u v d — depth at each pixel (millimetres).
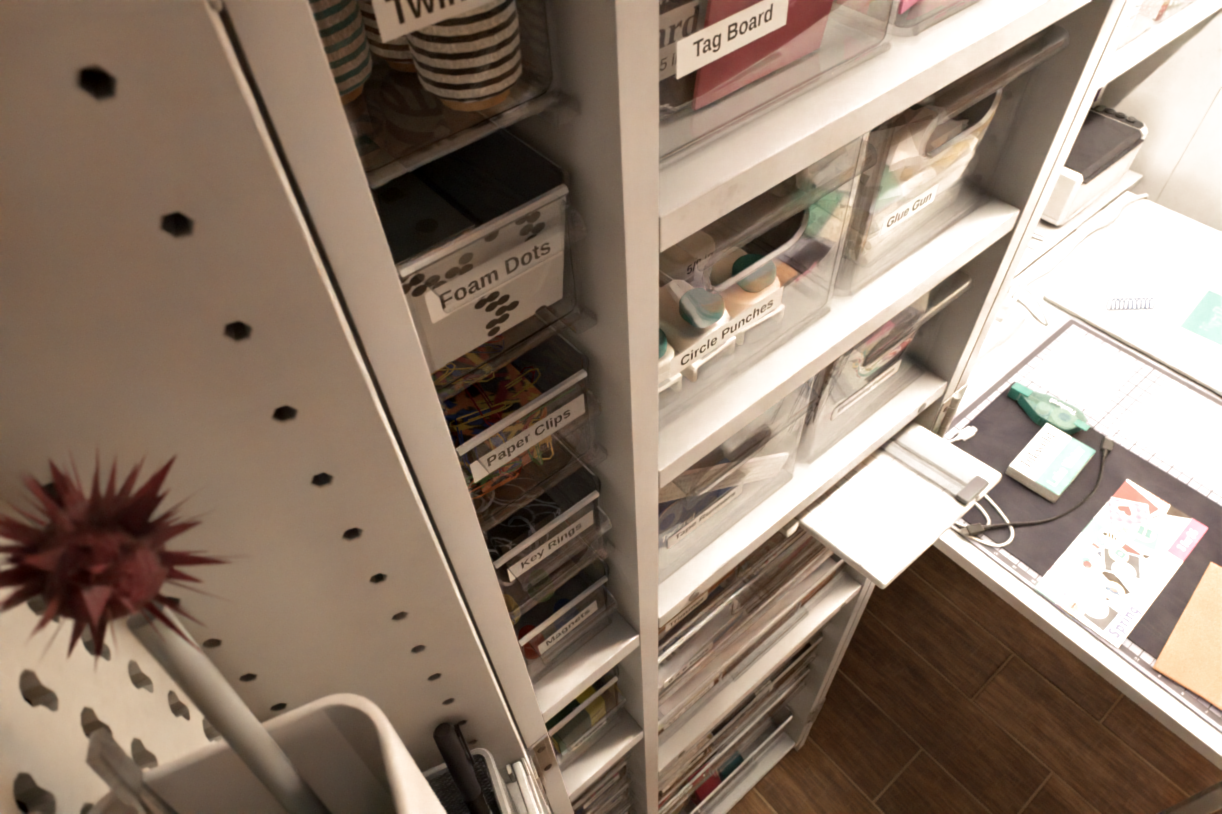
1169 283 1256
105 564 140
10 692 176
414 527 280
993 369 1173
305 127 191
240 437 218
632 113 261
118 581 142
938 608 1740
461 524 333
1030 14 401
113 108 150
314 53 182
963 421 1110
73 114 148
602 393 390
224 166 165
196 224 172
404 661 344
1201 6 1154
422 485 301
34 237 160
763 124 341
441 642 346
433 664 357
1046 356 1181
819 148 347
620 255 305
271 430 221
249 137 163
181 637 162
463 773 410
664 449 441
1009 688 1622
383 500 262
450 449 299
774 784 1525
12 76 140
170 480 219
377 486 256
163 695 251
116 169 157
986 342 1161
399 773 182
